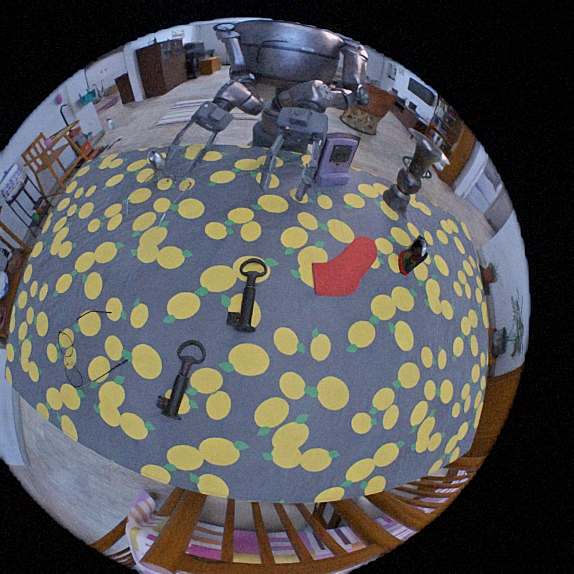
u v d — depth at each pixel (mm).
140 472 331
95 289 446
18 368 379
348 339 411
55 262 473
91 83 2068
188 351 408
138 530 306
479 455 440
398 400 370
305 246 470
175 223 491
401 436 343
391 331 414
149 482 959
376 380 386
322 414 371
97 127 1822
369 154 1768
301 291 440
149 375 393
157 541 177
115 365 397
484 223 1664
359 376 390
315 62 370
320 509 731
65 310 431
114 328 420
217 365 400
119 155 601
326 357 402
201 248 469
